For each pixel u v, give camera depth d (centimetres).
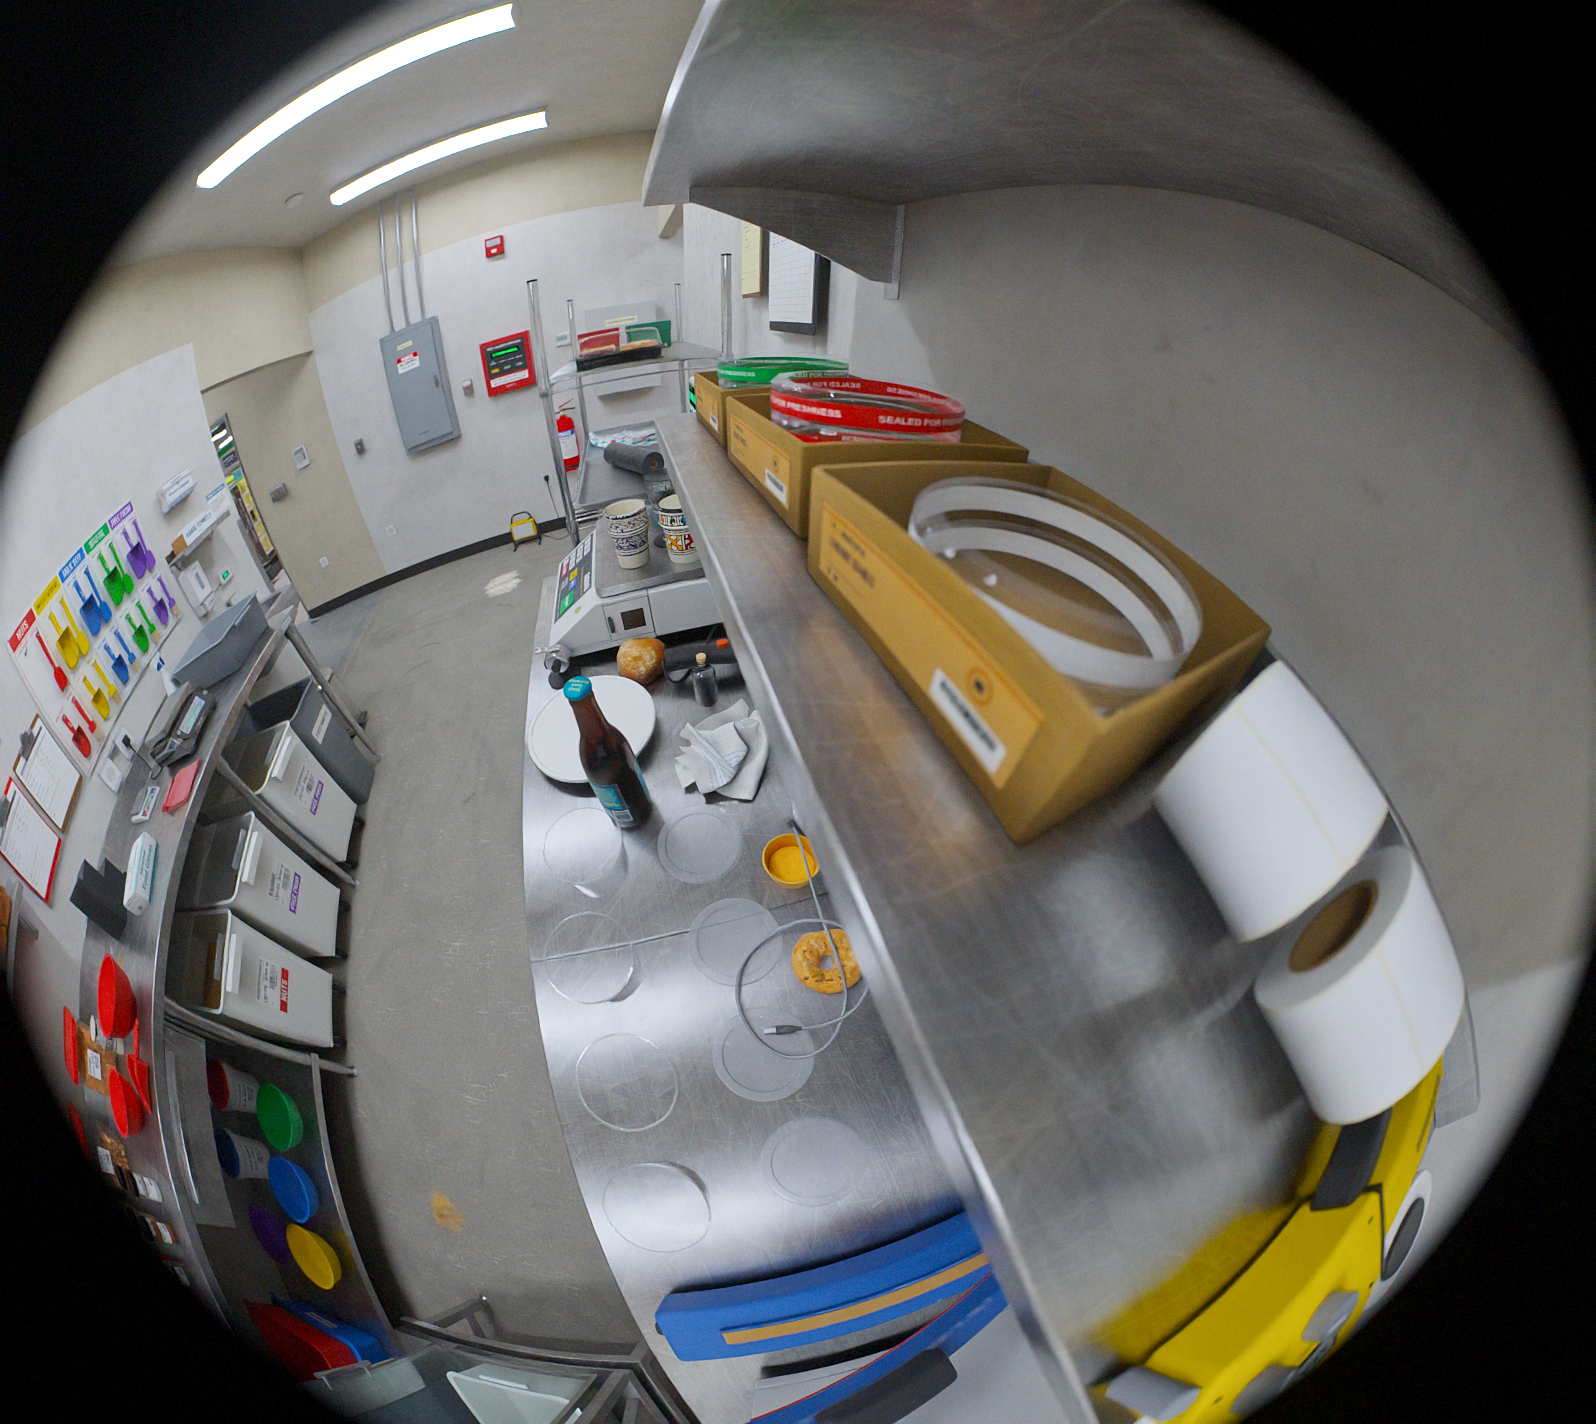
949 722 14.9
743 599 21.0
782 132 12.8
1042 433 28.1
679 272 204.1
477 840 150.5
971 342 30.4
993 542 23.4
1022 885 12.3
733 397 30.5
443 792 162.9
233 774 72.4
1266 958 9.4
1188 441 17.3
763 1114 41.0
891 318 38.7
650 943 54.7
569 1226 67.4
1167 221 9.4
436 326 162.7
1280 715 8.3
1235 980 9.2
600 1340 37.4
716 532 25.4
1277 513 13.6
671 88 7.5
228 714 70.9
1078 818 13.8
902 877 12.6
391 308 138.0
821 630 19.6
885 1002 11.3
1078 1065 8.6
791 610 20.5
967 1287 20.2
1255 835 8.3
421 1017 103.0
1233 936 10.3
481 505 275.1
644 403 269.7
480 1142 79.9
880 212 28.2
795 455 21.9
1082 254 16.3
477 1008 110.0
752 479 29.9
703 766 69.3
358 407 174.5
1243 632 14.8
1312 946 7.7
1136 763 13.6
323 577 241.9
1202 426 16.0
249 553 115.0
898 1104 41.7
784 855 63.2
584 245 167.7
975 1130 7.9
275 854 85.0
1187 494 18.9
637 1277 24.2
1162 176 6.5
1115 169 8.2
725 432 35.6
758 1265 27.2
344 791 143.9
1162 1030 8.8
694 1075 43.8
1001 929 11.5
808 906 59.1
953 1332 11.6
